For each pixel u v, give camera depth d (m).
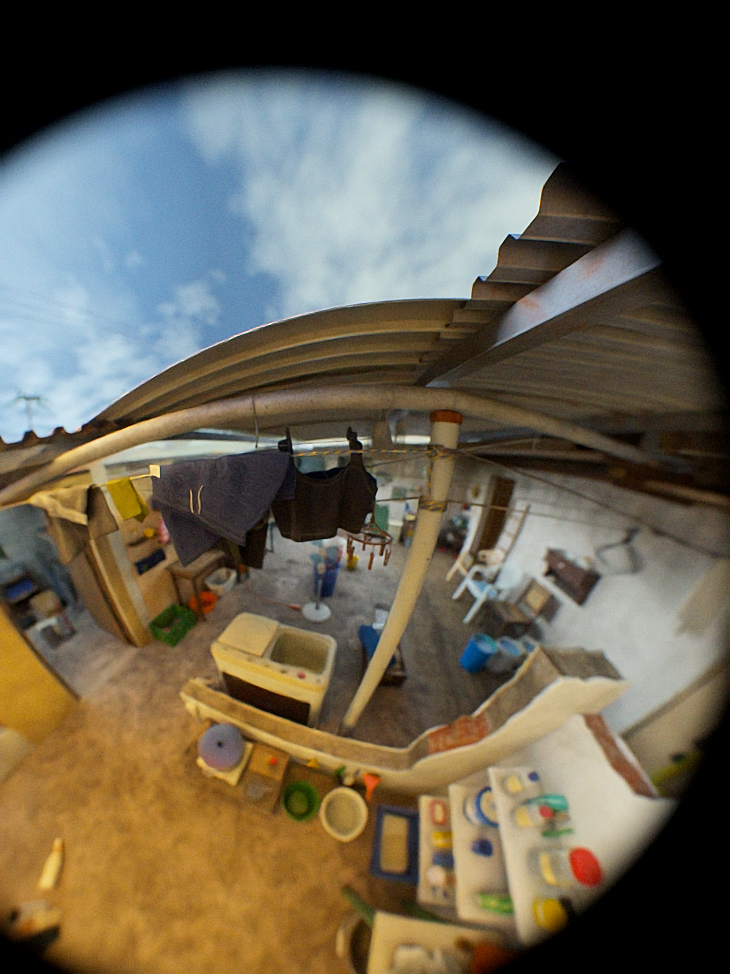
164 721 1.446
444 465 0.451
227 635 1.514
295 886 0.512
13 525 2.207
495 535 3.454
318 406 0.439
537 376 0.331
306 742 0.985
